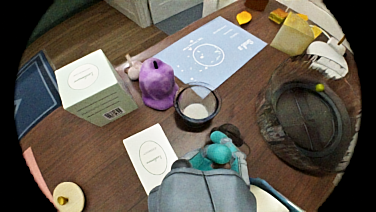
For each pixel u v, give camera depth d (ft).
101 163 1.002
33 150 1.015
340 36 1.565
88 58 0.888
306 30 1.205
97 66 0.860
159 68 0.926
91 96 0.785
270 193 0.679
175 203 0.308
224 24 1.616
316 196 0.896
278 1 1.914
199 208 0.298
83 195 0.877
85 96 0.773
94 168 0.986
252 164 1.010
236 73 1.338
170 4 5.724
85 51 5.419
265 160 1.021
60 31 6.026
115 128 1.113
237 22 1.652
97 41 5.643
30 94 4.598
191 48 1.450
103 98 0.856
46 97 4.548
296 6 1.778
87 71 0.844
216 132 0.745
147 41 5.605
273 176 0.973
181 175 0.360
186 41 1.491
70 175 0.956
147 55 1.422
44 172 0.949
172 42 1.497
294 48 1.359
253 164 1.010
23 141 1.039
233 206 0.308
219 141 0.703
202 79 1.296
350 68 1.416
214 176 0.361
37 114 4.278
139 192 0.930
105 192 0.921
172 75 0.940
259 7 1.727
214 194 0.325
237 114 1.170
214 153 0.469
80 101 0.767
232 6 1.797
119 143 1.066
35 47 5.662
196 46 1.462
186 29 1.584
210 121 1.144
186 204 0.303
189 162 0.420
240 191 0.334
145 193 0.928
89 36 5.787
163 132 1.080
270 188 0.648
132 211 0.877
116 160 1.014
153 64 0.918
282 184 0.948
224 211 0.300
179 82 1.293
